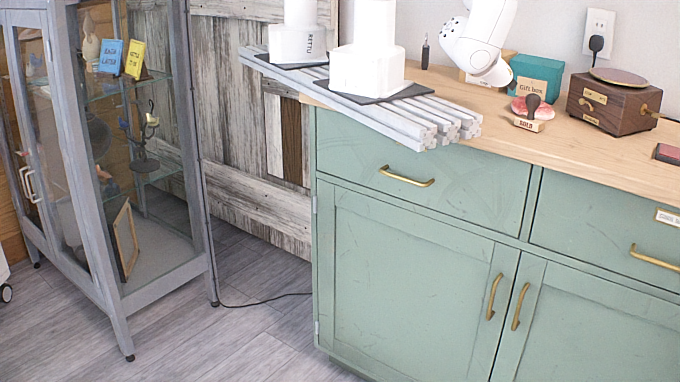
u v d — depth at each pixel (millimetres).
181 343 1627
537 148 875
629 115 913
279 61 1208
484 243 1024
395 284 1227
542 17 1208
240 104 1959
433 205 1072
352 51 981
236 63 1894
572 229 891
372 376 1397
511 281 1013
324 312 1426
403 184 1102
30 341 1565
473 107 1073
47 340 1581
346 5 1563
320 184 1258
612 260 858
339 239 1293
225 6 1791
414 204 1102
